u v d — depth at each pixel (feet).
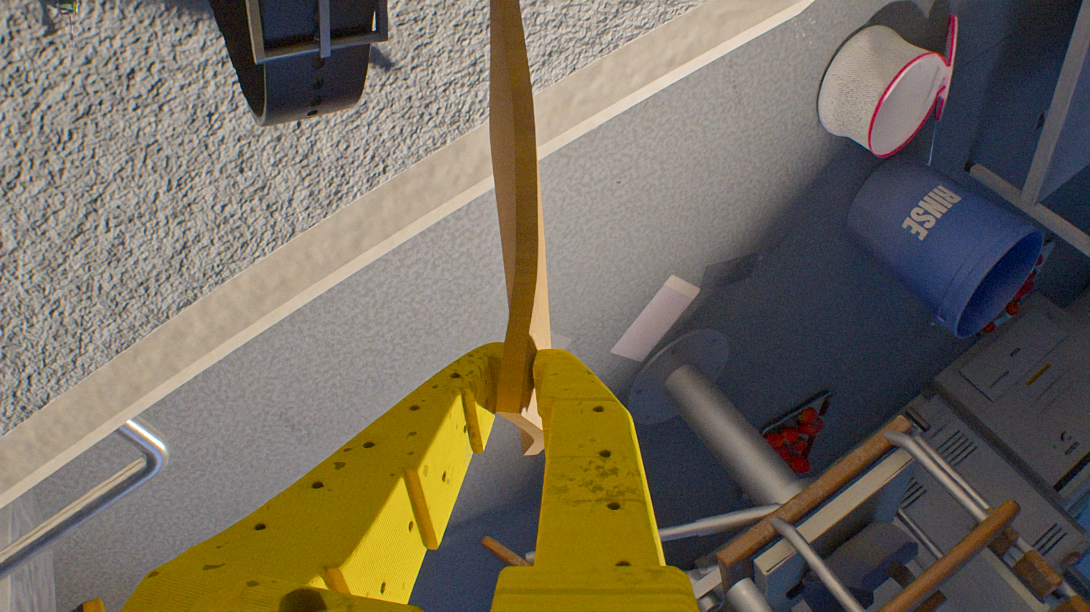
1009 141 6.032
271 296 0.809
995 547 3.661
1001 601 3.696
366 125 0.731
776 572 3.877
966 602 4.148
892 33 4.037
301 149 0.710
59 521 0.912
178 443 3.463
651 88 0.903
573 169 3.657
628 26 0.812
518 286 0.397
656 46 0.856
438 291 3.728
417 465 0.309
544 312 0.433
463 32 0.717
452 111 0.772
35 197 0.591
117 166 0.618
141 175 0.636
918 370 8.645
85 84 0.557
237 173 0.689
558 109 0.847
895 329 7.320
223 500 3.892
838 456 9.089
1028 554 3.406
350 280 3.394
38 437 0.751
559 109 0.847
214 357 0.828
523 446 0.652
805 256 5.375
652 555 0.254
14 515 2.584
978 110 5.378
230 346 0.830
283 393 3.625
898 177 4.971
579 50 0.802
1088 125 4.971
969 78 5.007
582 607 0.193
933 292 4.726
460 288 3.794
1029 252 4.801
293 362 3.530
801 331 6.148
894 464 3.961
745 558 3.872
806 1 0.934
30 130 0.553
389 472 0.305
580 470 0.299
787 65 3.938
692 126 3.881
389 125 0.744
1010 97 5.531
